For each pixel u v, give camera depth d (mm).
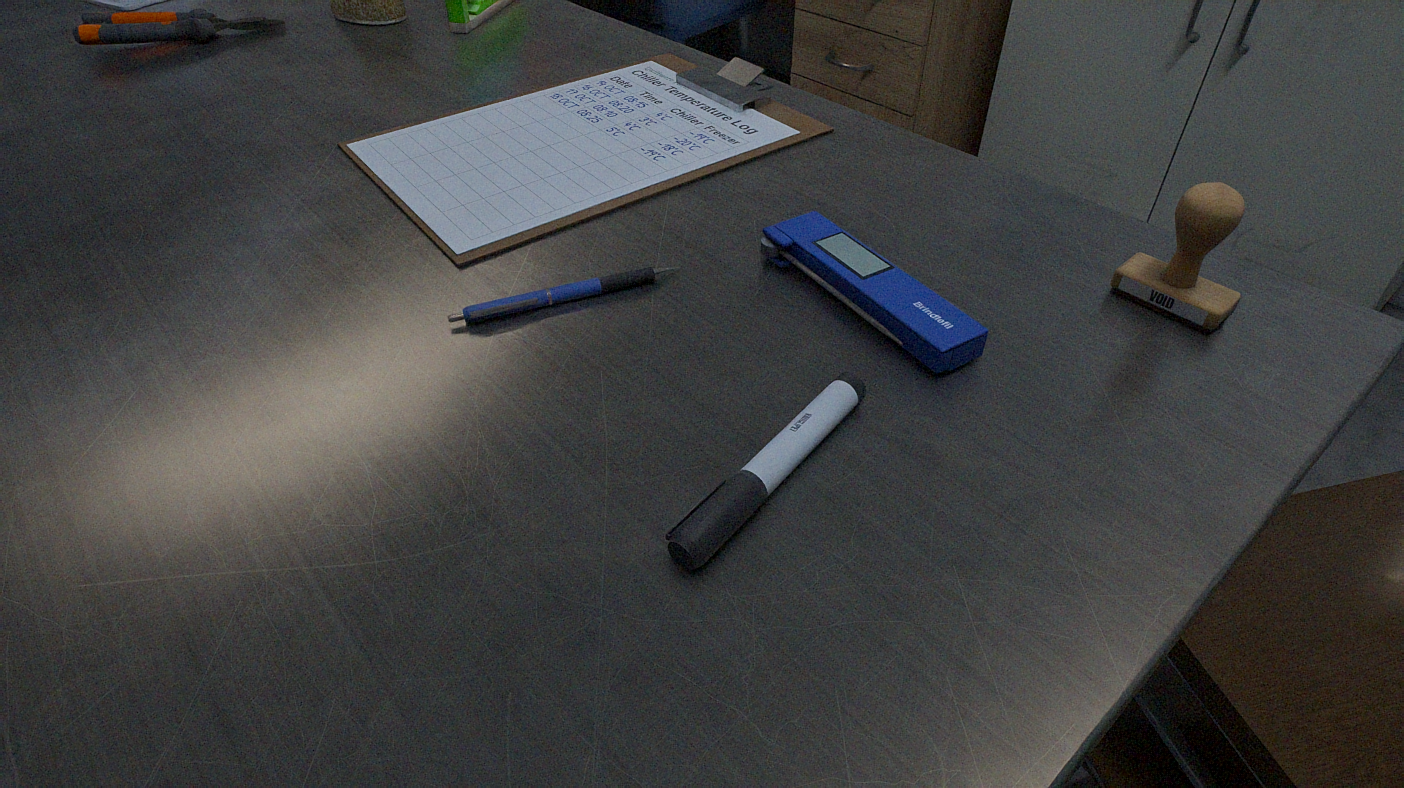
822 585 331
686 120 670
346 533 354
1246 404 408
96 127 689
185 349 455
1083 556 339
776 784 271
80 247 540
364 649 312
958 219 551
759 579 333
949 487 369
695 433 398
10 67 802
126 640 316
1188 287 456
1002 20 2034
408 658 308
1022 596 325
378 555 345
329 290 497
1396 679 780
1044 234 535
